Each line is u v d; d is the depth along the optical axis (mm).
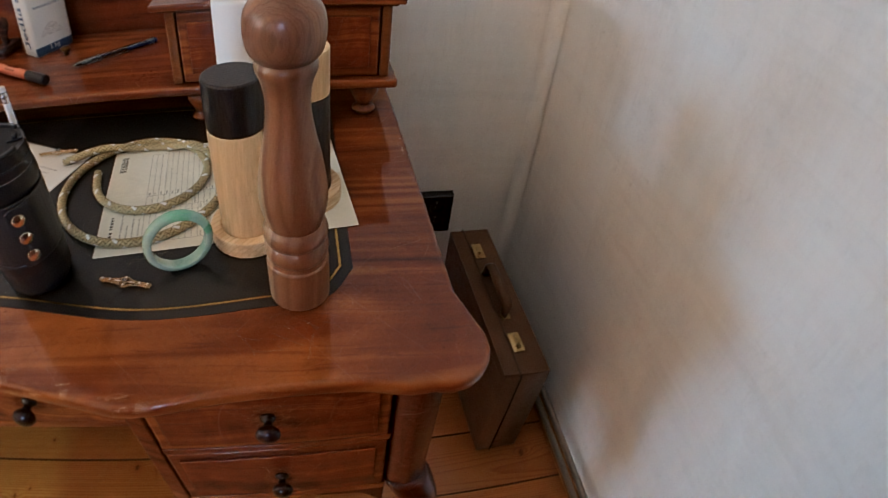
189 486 616
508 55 1107
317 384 442
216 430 525
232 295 508
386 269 551
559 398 1169
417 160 1251
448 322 501
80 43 807
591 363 1024
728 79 619
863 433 428
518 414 1089
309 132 396
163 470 579
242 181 500
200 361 448
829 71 463
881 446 404
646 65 794
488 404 1076
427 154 1244
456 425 1226
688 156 716
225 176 496
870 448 417
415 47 1065
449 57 1091
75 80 698
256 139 481
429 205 1316
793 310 534
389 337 484
